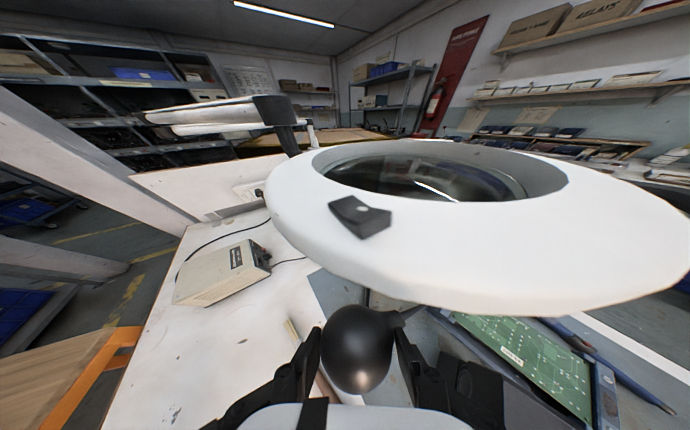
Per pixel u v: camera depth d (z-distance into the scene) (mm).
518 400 113
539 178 68
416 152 139
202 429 60
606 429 139
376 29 1830
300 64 2487
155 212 470
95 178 357
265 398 71
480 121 1499
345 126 3446
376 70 1819
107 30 1557
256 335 247
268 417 55
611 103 948
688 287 830
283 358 222
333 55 2582
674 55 765
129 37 1631
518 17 1057
